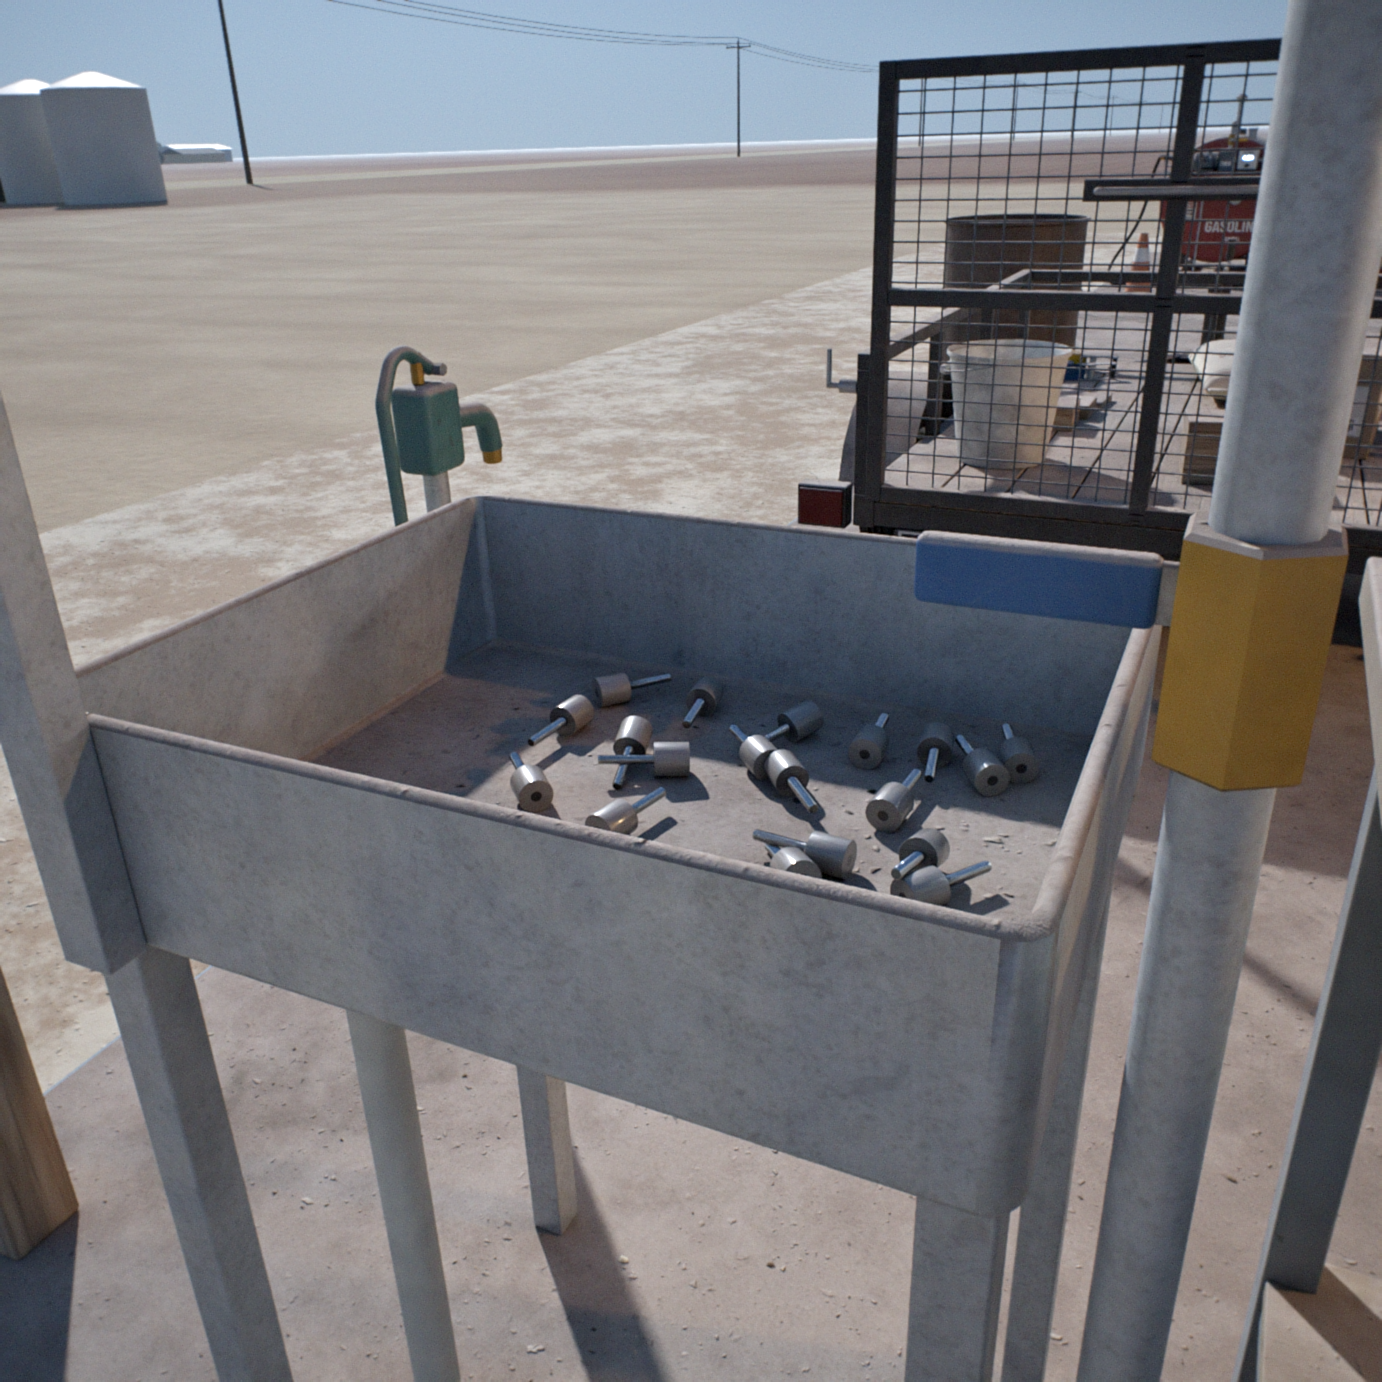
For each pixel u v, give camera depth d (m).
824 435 5.310
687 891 0.544
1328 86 0.306
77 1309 1.368
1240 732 0.370
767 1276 1.382
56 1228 1.473
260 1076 1.706
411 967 0.650
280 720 0.926
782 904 0.524
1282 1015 1.762
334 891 0.653
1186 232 10.109
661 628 1.085
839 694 1.032
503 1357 1.299
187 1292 1.384
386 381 1.422
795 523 4.096
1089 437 3.107
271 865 0.668
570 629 1.129
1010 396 2.738
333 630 0.965
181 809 0.683
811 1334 1.313
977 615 0.951
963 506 2.609
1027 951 0.484
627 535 1.062
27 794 0.690
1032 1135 0.534
